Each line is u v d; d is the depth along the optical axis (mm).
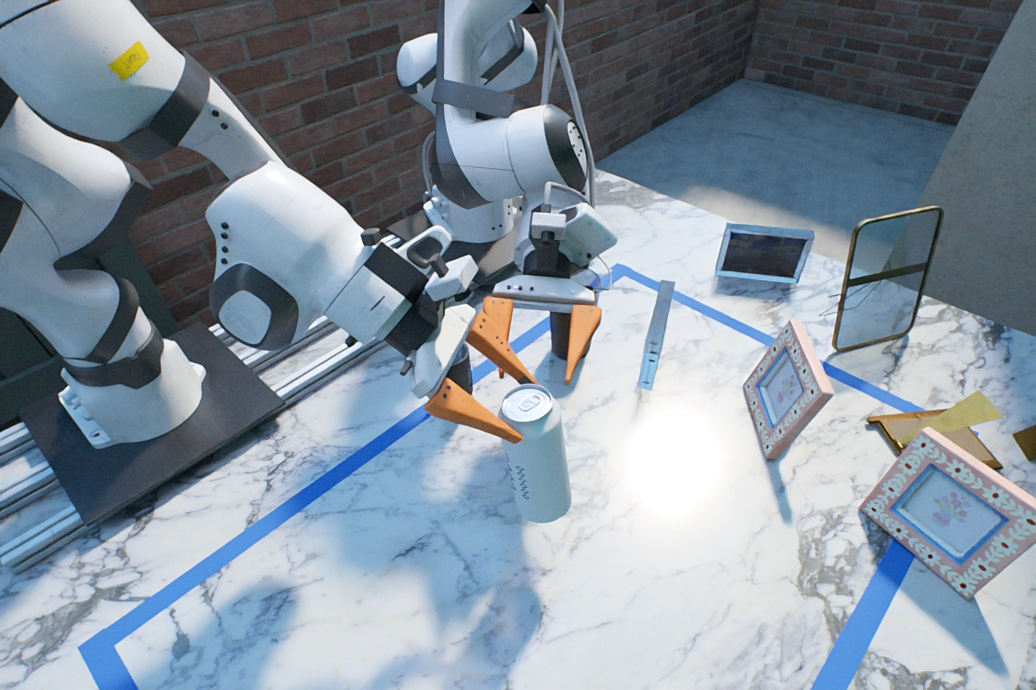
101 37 437
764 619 710
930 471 730
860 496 831
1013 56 1368
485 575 756
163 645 699
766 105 3938
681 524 804
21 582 759
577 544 785
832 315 1115
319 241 499
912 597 727
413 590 742
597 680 664
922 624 704
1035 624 704
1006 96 1411
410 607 727
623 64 3132
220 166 588
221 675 674
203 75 522
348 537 797
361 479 864
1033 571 750
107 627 715
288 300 526
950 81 3545
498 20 711
